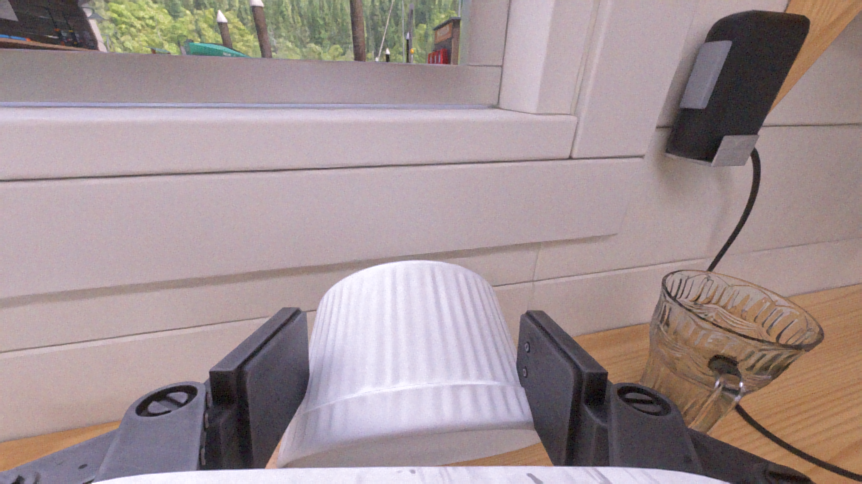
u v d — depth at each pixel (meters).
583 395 0.070
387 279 0.117
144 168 0.167
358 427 0.082
